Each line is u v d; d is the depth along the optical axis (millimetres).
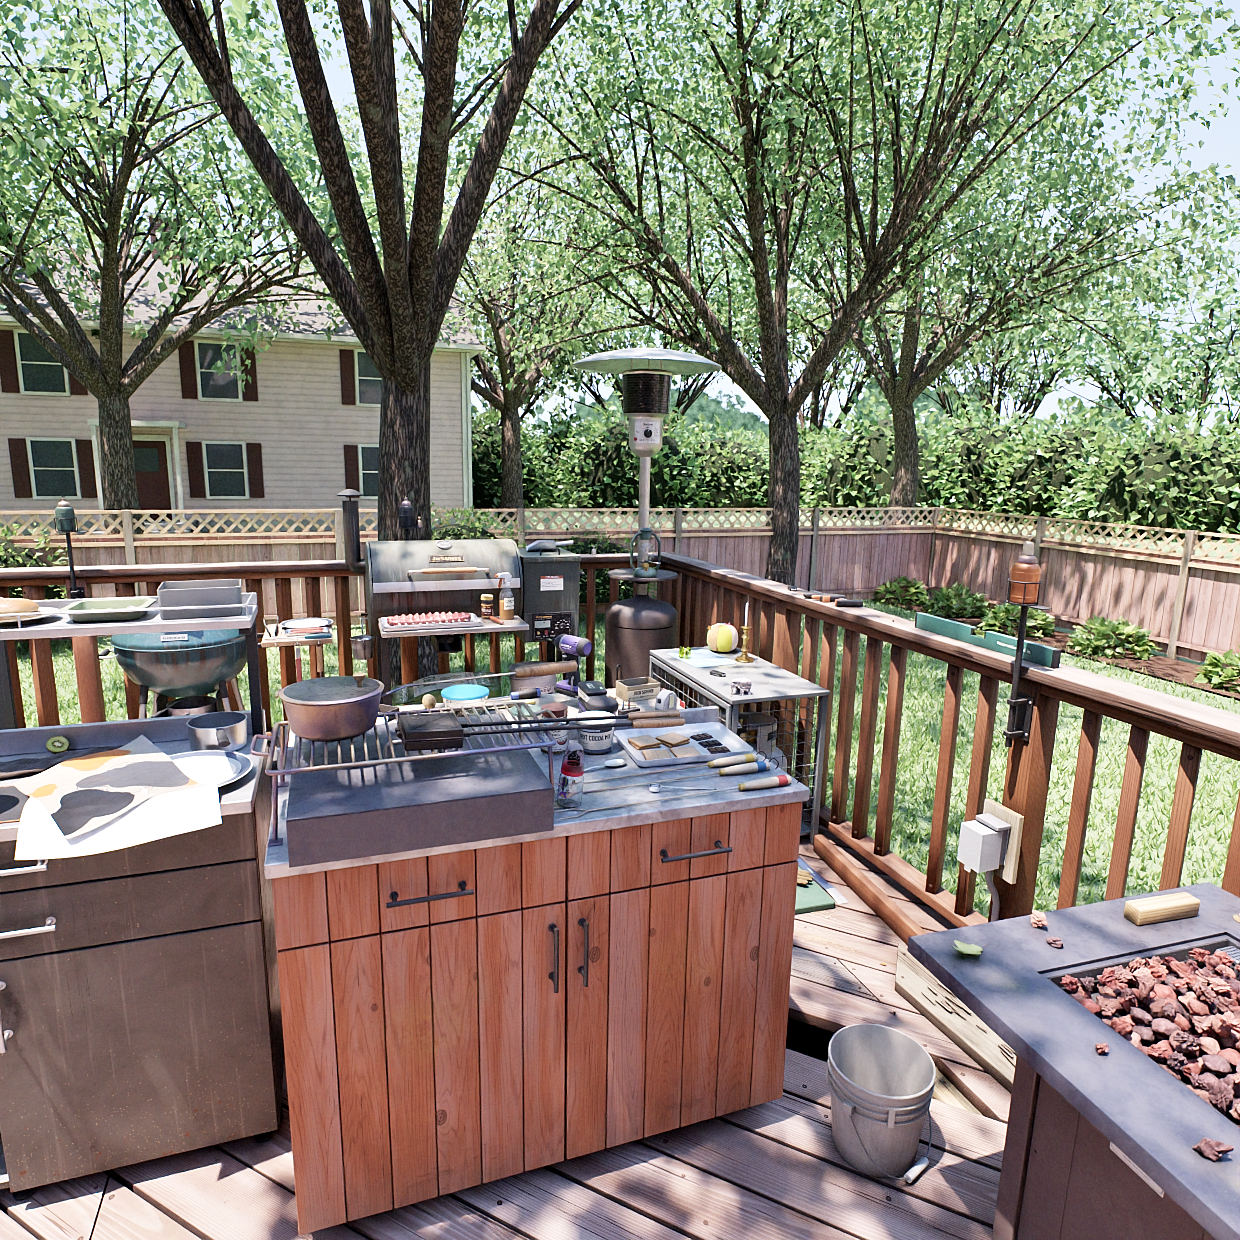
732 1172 1824
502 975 1622
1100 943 1586
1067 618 10777
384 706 2546
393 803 1455
